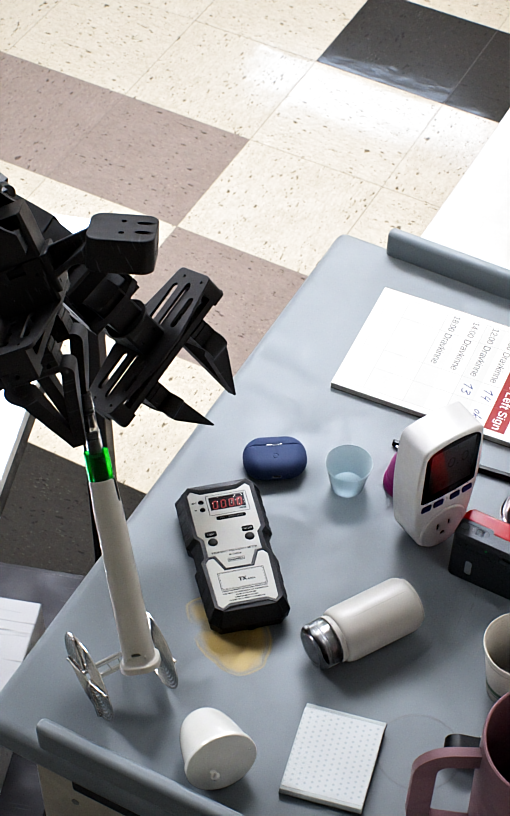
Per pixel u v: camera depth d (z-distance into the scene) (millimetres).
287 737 1427
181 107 3588
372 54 3719
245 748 1376
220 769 1379
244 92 3625
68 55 3700
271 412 1664
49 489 2910
